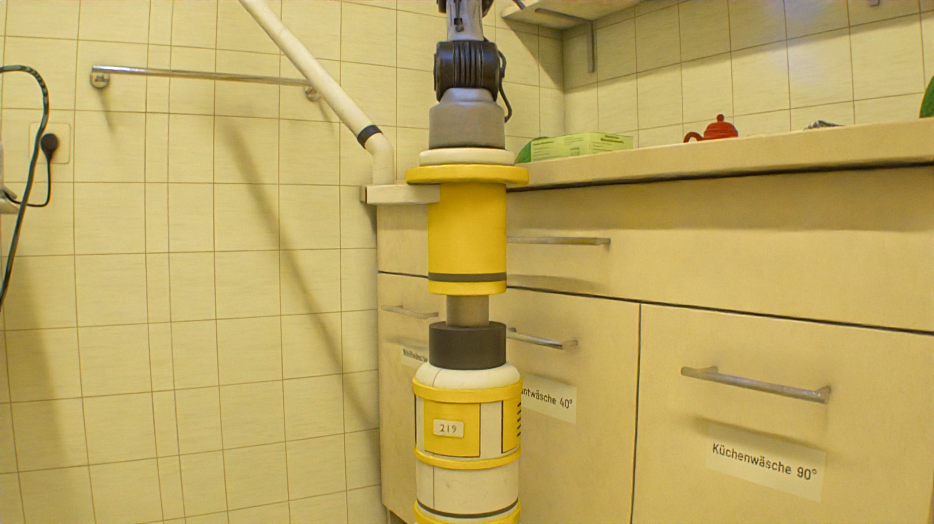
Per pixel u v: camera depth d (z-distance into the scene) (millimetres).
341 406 1642
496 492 940
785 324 734
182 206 1428
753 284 772
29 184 1110
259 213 1519
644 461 928
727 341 806
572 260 1053
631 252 944
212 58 1444
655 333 909
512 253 1186
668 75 1621
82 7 1290
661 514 899
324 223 1601
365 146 993
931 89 643
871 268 641
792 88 1326
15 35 1224
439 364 956
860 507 646
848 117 1220
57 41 1269
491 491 936
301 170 1566
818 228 695
